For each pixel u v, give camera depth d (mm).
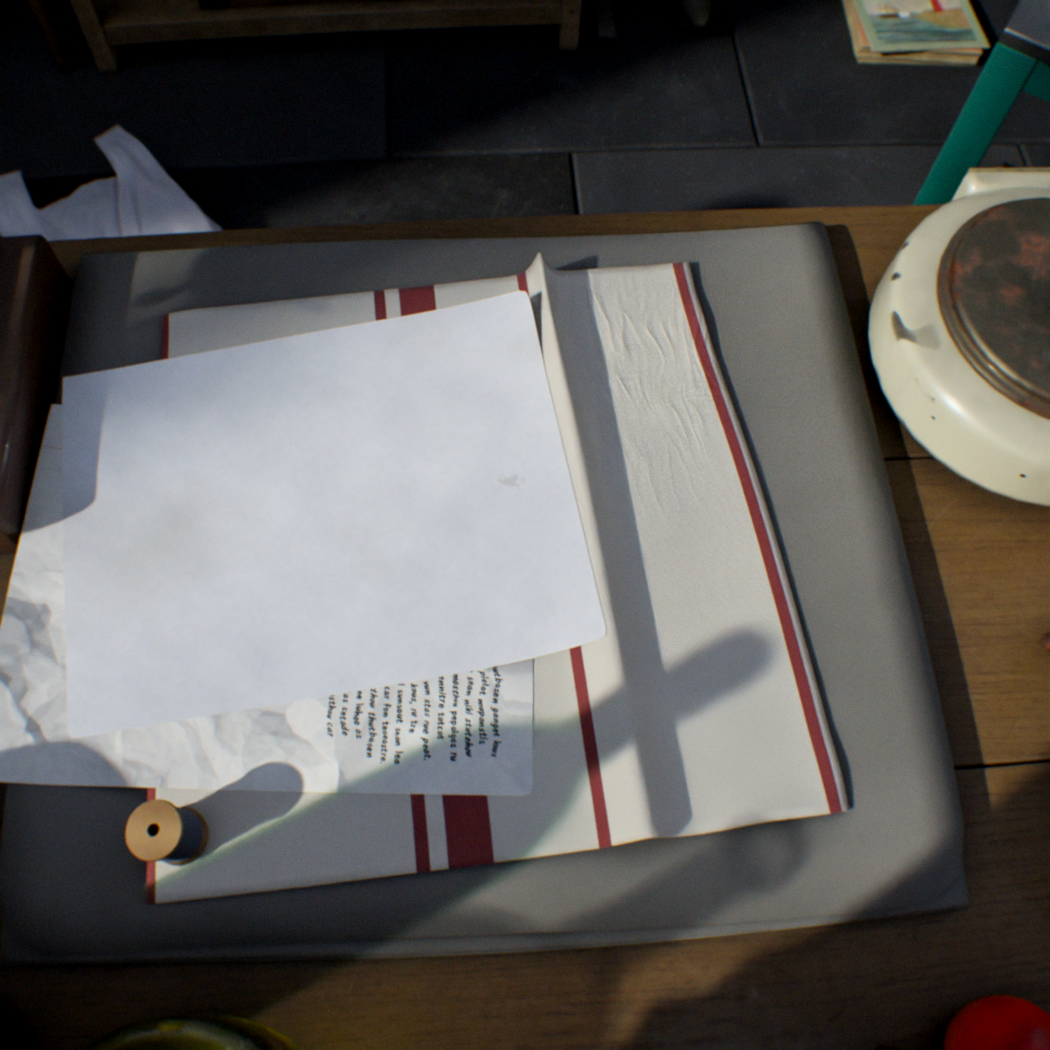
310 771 502
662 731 510
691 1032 471
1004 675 544
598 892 484
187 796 496
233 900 480
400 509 561
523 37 1801
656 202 1646
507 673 524
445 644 529
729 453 577
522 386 588
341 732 510
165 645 527
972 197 602
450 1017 473
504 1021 472
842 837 494
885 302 588
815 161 1687
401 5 1691
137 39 1698
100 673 522
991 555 573
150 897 476
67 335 607
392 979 480
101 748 506
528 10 1700
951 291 558
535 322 606
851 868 488
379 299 619
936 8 1795
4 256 591
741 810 494
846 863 489
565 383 572
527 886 485
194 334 607
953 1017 457
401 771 503
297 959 476
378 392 591
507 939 479
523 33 1805
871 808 499
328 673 522
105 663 524
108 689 518
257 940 473
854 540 558
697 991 478
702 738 511
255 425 580
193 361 596
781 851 492
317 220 1625
